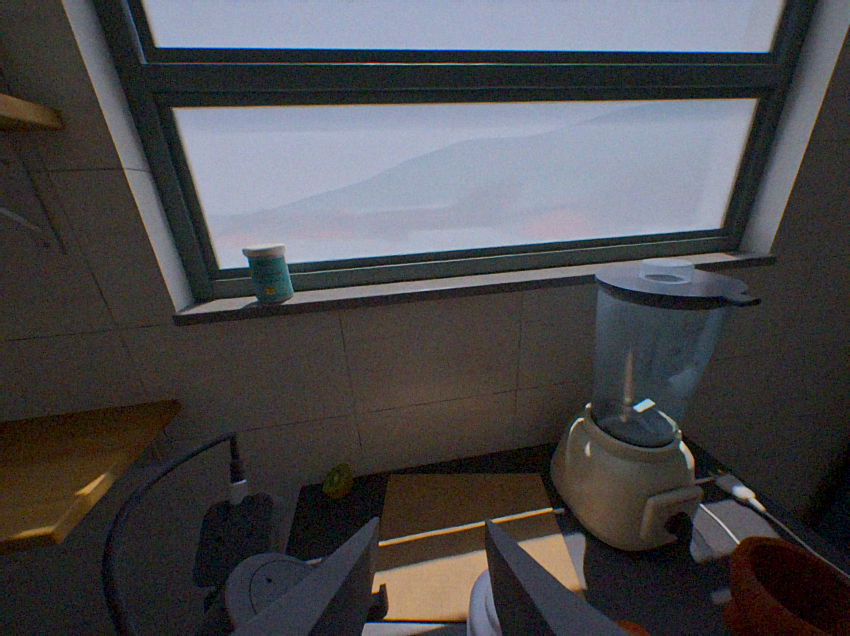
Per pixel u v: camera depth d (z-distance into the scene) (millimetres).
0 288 392
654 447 423
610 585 409
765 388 703
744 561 332
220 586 199
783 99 524
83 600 592
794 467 837
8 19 312
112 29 362
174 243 449
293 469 566
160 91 391
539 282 498
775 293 608
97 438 402
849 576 401
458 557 445
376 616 230
